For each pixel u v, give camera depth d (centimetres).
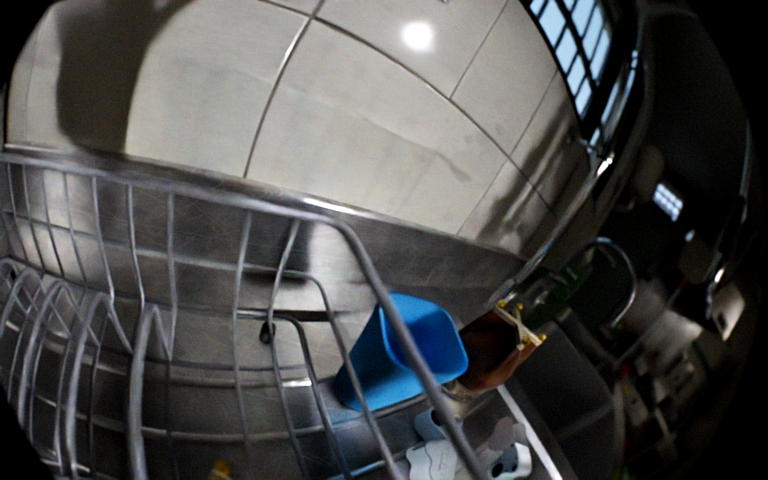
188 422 8.6
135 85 8.2
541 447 15.9
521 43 16.7
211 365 11.5
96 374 5.7
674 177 82.6
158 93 9.9
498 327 20.4
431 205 28.4
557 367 51.4
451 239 31.7
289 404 14.0
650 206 68.4
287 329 19.9
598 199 77.2
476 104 21.0
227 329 16.4
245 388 13.2
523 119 24.5
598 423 28.3
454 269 37.7
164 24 6.5
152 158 12.3
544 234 52.1
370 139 20.0
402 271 31.9
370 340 13.2
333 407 15.4
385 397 12.9
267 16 10.0
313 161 19.4
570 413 40.6
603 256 97.9
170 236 10.3
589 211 64.2
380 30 13.5
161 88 9.8
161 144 12.4
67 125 5.2
